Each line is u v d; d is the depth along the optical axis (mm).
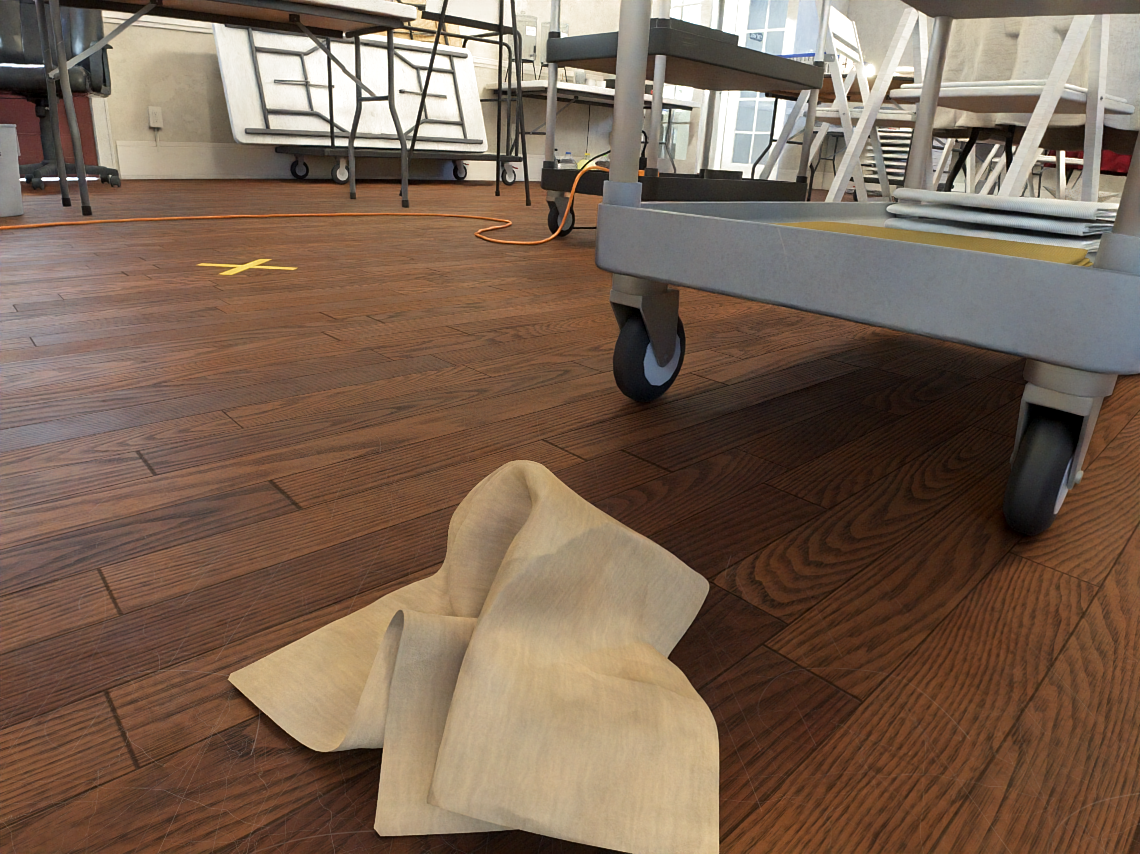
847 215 1030
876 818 272
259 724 301
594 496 525
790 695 337
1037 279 413
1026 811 276
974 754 304
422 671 294
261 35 4129
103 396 667
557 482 337
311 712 303
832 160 8969
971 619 401
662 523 492
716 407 729
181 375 737
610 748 266
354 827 258
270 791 270
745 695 335
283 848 247
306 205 2780
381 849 250
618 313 693
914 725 320
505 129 5841
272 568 414
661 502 521
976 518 522
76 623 355
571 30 5978
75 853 238
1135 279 381
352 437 605
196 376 736
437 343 907
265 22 2720
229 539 441
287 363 795
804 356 944
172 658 336
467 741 258
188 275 1272
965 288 442
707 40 1739
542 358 866
